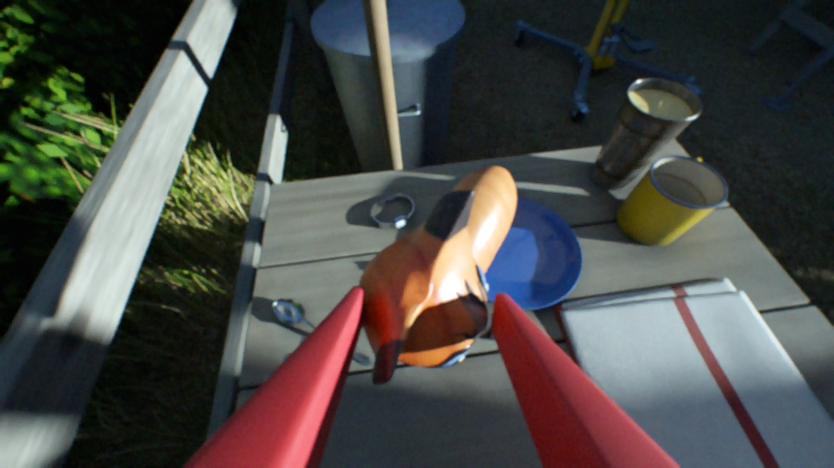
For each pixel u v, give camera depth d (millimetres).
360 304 96
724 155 1508
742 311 362
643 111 362
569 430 53
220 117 1570
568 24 2214
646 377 330
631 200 409
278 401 53
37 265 961
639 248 419
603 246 422
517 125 1656
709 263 405
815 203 1335
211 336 1083
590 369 336
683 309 365
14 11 980
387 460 302
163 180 536
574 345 350
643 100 393
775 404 313
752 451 294
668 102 389
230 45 1848
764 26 2141
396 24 892
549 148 1559
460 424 317
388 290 99
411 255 99
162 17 1657
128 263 448
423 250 97
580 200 464
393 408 325
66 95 1199
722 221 439
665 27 2163
